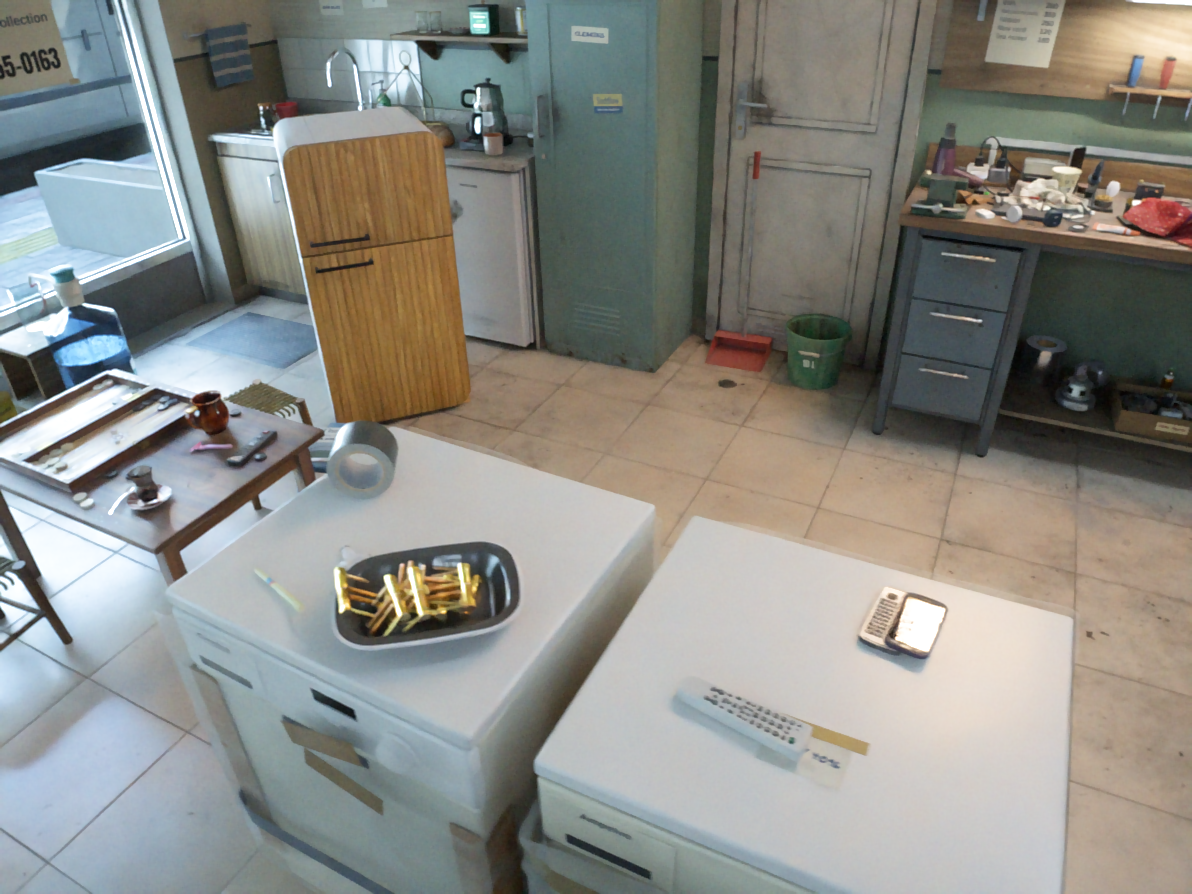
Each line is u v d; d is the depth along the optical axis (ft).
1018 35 9.232
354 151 9.160
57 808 6.264
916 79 9.872
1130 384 9.770
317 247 9.530
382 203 9.548
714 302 12.583
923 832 3.042
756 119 10.989
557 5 9.948
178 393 8.355
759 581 4.223
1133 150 9.334
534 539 4.573
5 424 7.923
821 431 10.639
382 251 9.825
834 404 11.205
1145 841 5.839
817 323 11.812
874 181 10.719
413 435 5.512
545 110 10.708
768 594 4.142
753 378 11.868
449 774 3.697
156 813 6.231
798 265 11.746
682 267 12.118
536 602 4.156
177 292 14.127
